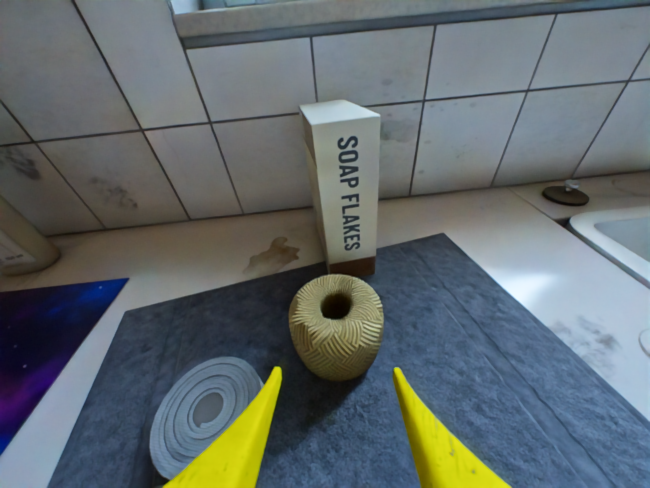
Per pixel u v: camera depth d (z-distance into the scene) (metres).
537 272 0.285
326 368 0.179
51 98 0.302
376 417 0.185
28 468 0.179
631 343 0.215
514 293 0.265
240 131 0.345
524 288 0.269
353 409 0.190
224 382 0.188
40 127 0.321
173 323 0.264
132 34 0.271
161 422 0.170
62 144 0.336
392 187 0.423
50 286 0.325
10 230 0.318
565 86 0.345
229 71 0.301
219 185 0.394
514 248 0.318
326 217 0.233
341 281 0.207
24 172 0.355
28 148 0.336
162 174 0.375
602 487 0.148
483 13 0.290
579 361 0.204
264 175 0.389
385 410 0.188
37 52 0.274
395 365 0.213
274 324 0.254
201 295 0.292
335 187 0.216
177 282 0.317
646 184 0.411
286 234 0.379
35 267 0.349
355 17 0.269
